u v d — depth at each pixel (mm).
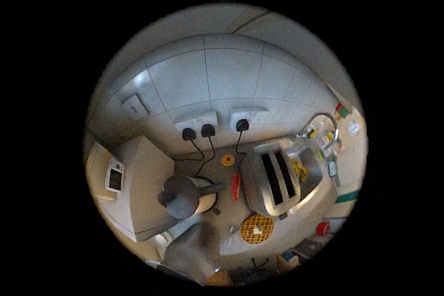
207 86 183
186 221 256
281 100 257
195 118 234
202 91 193
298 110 315
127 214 58
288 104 277
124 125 163
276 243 516
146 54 50
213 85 185
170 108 205
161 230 126
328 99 221
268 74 167
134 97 114
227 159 423
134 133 217
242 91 215
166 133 286
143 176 169
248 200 284
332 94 174
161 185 247
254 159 239
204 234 165
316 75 122
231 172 402
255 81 188
